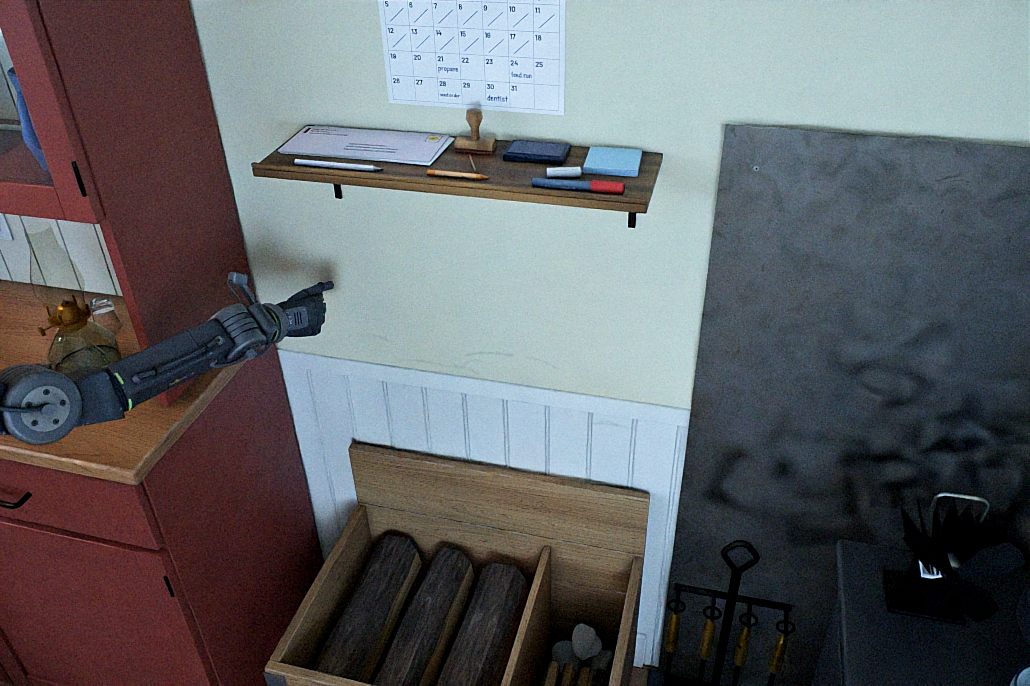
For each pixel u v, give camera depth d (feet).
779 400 4.623
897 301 4.123
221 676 5.325
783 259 4.157
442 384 5.305
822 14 3.597
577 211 4.422
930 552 3.415
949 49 3.543
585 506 5.446
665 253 4.425
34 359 4.959
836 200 3.924
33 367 3.495
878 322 4.212
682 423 4.985
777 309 4.318
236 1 4.259
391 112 4.381
